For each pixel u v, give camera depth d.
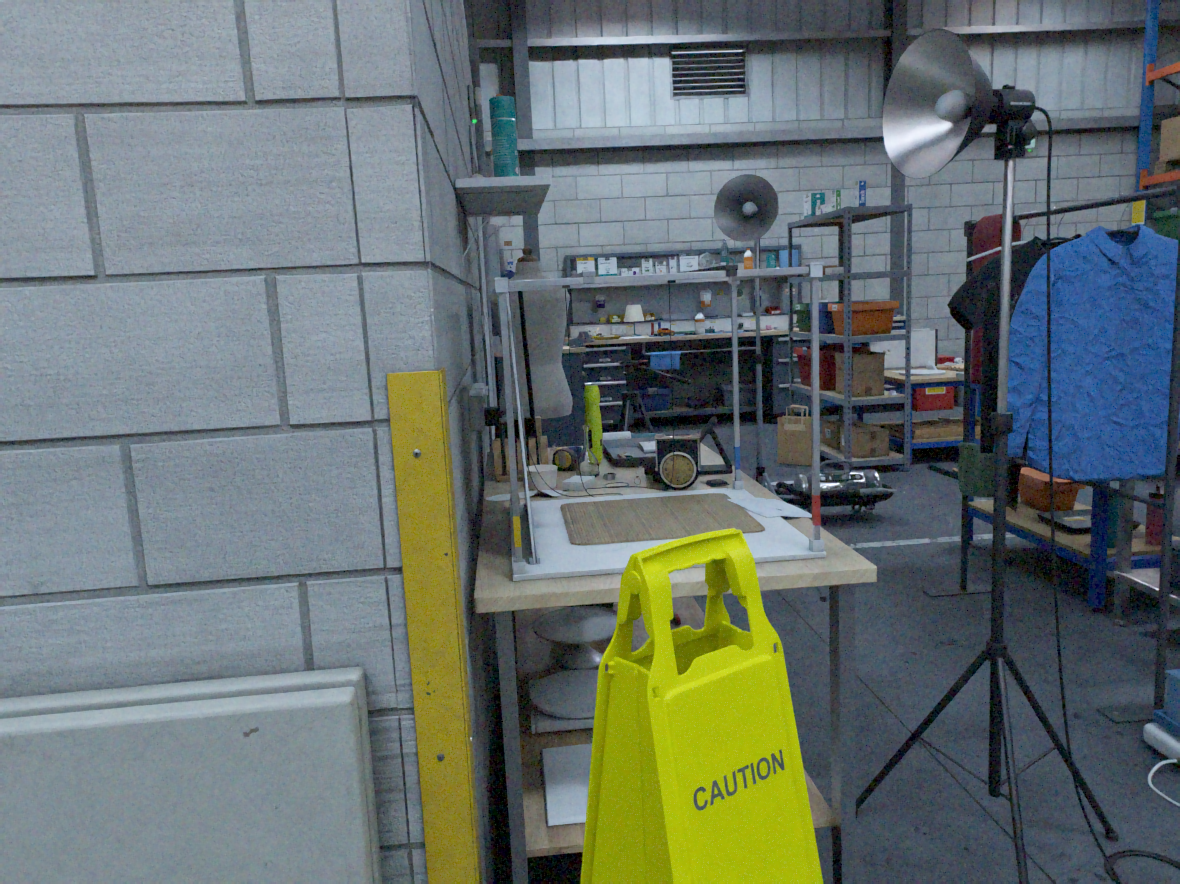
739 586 1.229
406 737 1.370
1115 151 9.124
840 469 6.273
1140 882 1.910
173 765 1.221
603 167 8.660
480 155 5.274
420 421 1.292
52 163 1.200
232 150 1.218
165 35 1.189
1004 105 1.671
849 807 1.717
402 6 1.211
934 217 9.049
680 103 8.832
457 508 1.537
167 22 1.187
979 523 4.723
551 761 2.012
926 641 3.213
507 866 2.053
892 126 1.774
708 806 1.155
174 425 1.266
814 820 1.754
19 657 1.295
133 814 1.226
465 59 4.296
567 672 2.387
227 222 1.232
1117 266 2.643
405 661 1.352
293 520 1.302
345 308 1.264
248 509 1.294
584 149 8.617
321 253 1.251
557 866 2.044
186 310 1.244
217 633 1.317
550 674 2.487
